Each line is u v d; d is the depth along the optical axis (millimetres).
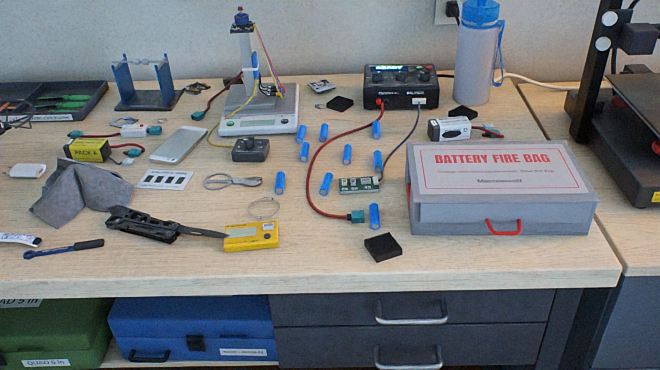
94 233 835
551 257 751
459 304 819
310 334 863
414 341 870
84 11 1204
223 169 963
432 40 1232
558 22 1205
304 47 1246
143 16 1209
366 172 937
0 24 1224
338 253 775
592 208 755
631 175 881
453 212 763
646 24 872
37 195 923
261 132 1043
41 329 1266
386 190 892
